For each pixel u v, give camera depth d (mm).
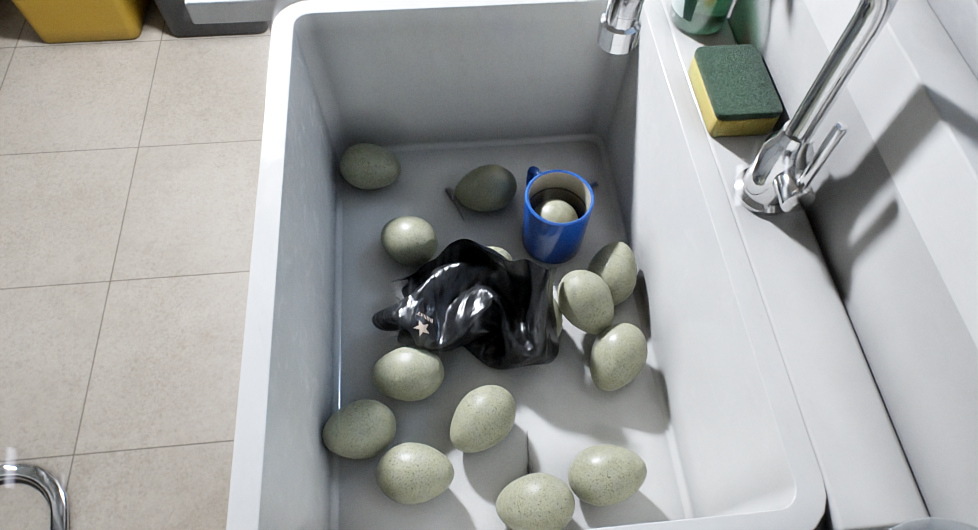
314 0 748
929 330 480
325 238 784
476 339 765
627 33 434
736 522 481
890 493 494
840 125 501
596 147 936
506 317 721
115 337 1483
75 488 1321
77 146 1748
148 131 1780
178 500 1315
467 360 771
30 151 1736
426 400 746
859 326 561
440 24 767
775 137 571
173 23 1913
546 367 769
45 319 1500
